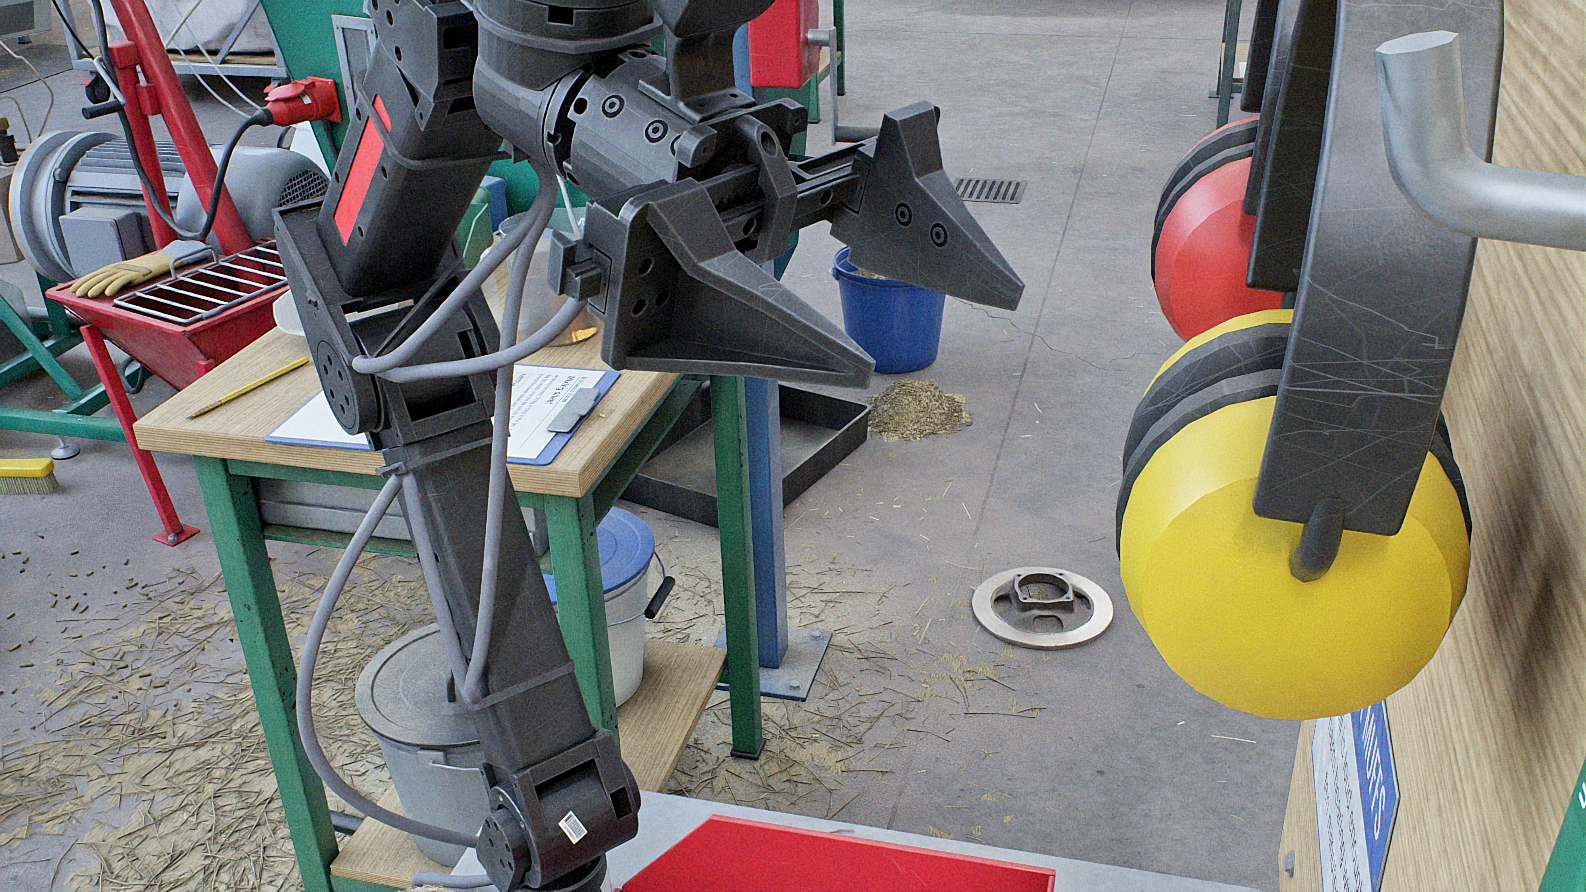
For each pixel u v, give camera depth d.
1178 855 2.090
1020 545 2.855
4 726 2.428
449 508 0.751
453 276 0.767
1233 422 0.331
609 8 0.485
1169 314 0.519
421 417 0.765
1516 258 0.409
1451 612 0.322
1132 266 4.204
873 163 0.508
